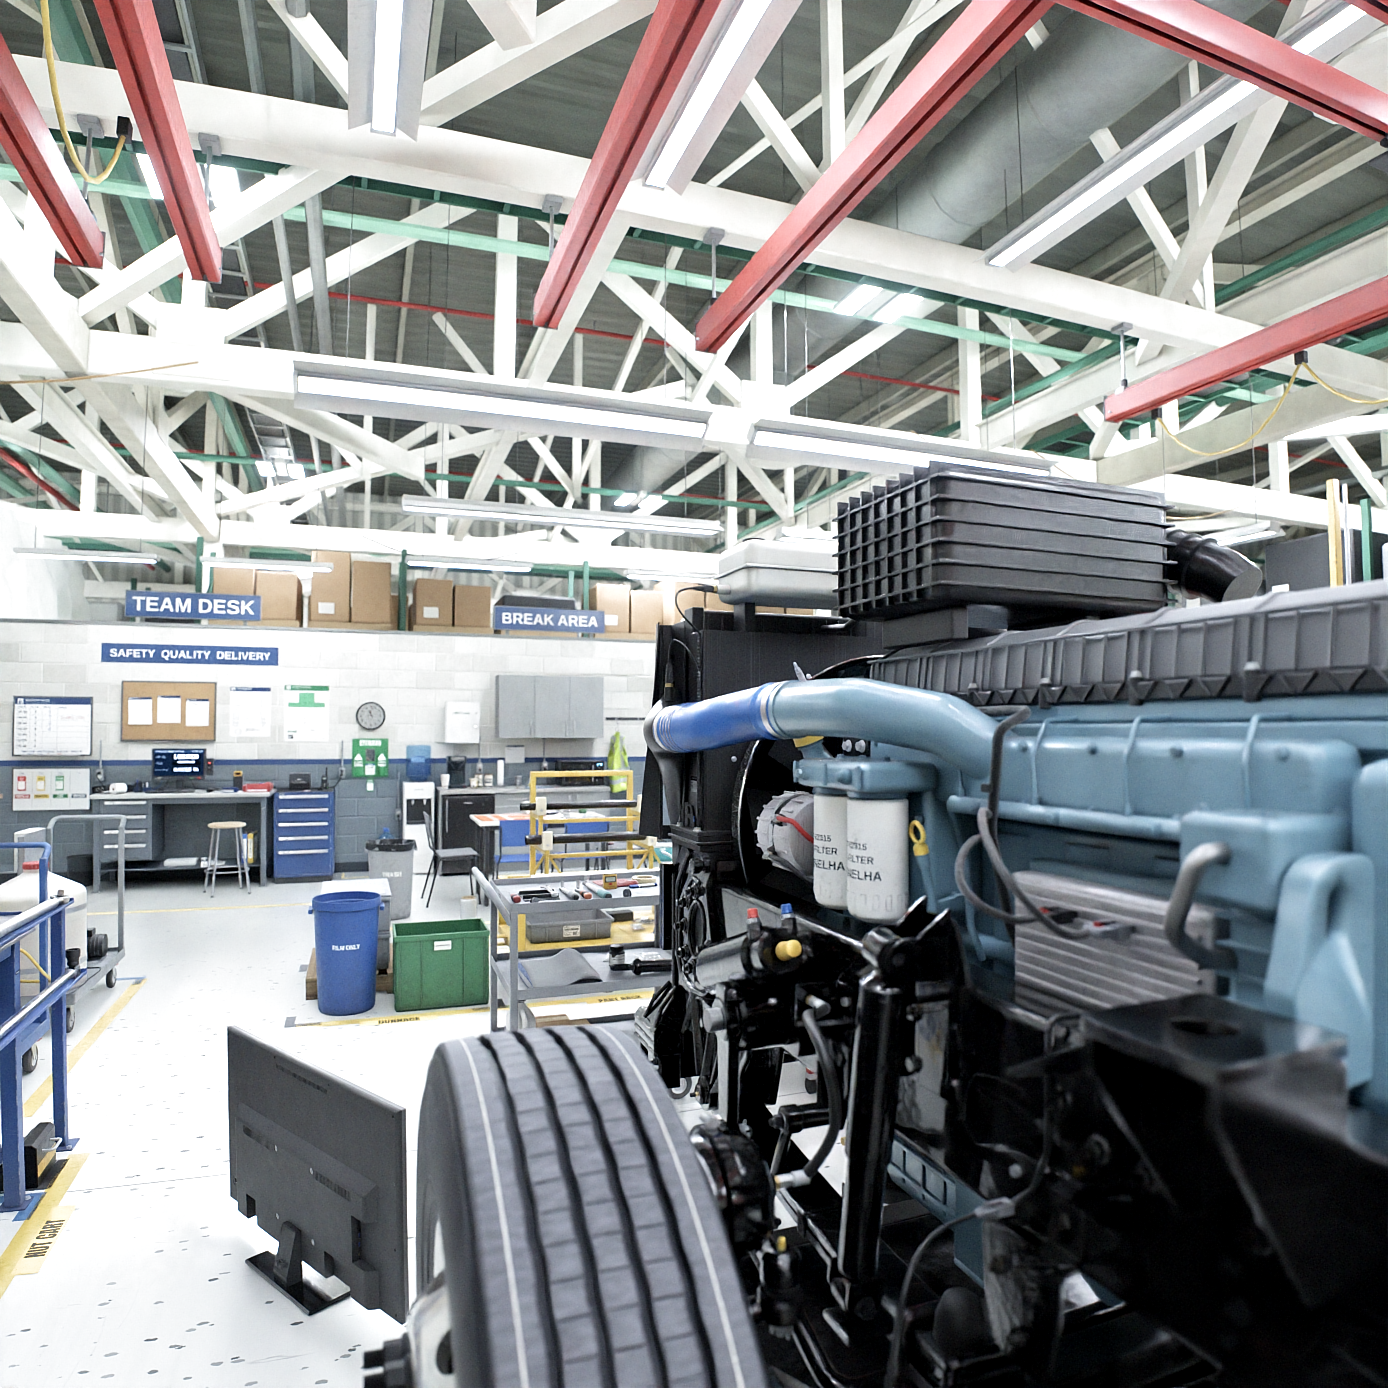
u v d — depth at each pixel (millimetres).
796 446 5814
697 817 2207
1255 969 937
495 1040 1126
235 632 9123
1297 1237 717
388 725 9634
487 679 10022
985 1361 1210
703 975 1854
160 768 8676
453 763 9477
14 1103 2675
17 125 2991
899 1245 1924
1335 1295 736
